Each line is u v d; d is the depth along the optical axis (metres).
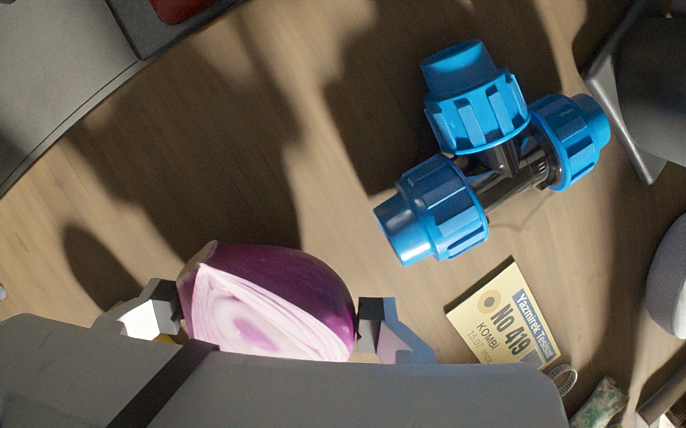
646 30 0.154
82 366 0.107
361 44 0.172
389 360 0.153
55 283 0.189
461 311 0.223
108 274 0.192
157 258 0.193
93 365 0.108
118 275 0.193
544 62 0.184
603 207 0.218
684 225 0.213
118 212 0.183
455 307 0.222
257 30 0.164
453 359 0.238
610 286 0.240
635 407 0.309
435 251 0.170
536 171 0.165
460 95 0.147
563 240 0.221
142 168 0.177
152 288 0.161
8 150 0.931
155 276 0.196
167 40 0.660
